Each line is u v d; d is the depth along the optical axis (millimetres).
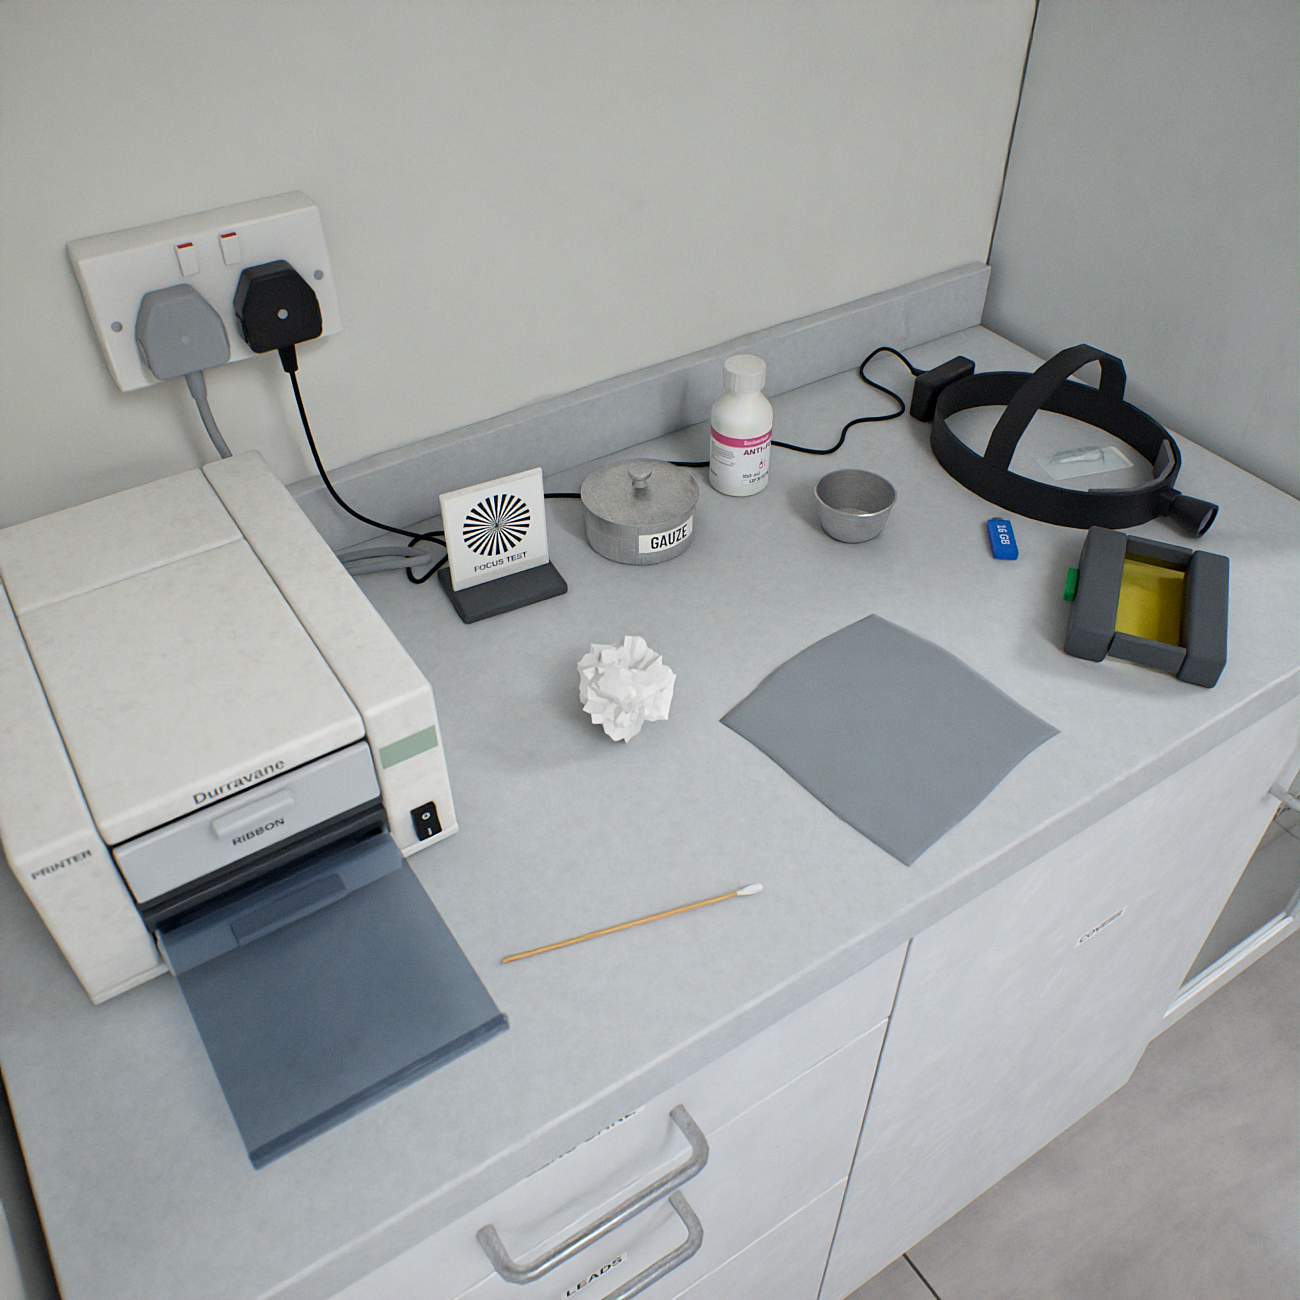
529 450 944
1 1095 639
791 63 898
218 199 724
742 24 855
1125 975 1115
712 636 825
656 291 951
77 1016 607
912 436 1016
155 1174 547
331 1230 528
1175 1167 1447
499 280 866
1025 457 992
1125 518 910
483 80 773
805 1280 1107
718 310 999
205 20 664
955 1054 953
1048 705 774
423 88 754
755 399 903
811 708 771
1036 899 844
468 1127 564
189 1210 534
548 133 820
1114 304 1045
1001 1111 1151
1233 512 933
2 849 688
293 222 724
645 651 755
